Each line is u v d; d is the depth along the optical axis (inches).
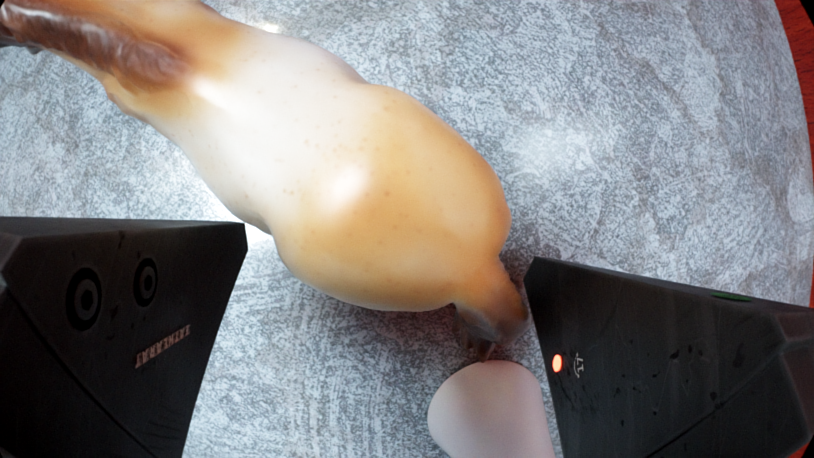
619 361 2.80
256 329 8.21
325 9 7.64
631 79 8.36
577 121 8.34
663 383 2.21
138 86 2.89
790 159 9.18
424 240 3.38
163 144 7.63
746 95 8.75
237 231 4.28
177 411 2.73
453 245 3.52
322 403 8.50
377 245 3.28
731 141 8.81
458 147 3.52
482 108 8.14
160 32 2.85
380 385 8.56
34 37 2.12
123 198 7.65
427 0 7.80
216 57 3.13
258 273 8.10
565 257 8.62
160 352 2.48
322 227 3.17
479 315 4.20
